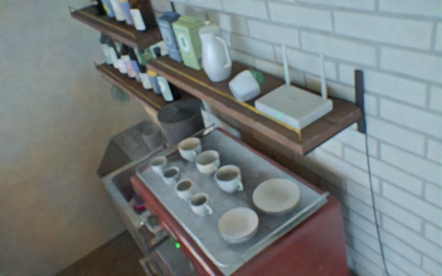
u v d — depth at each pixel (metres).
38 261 2.969
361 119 1.052
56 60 2.532
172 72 1.517
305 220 1.143
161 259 1.764
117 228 3.243
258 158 1.427
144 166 2.483
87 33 2.574
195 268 1.227
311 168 1.400
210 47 1.293
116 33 1.845
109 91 2.790
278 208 1.171
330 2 0.962
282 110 1.046
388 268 1.316
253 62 1.383
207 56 1.311
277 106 1.069
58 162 2.775
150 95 2.062
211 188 1.353
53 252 3.010
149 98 2.035
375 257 1.346
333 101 1.079
